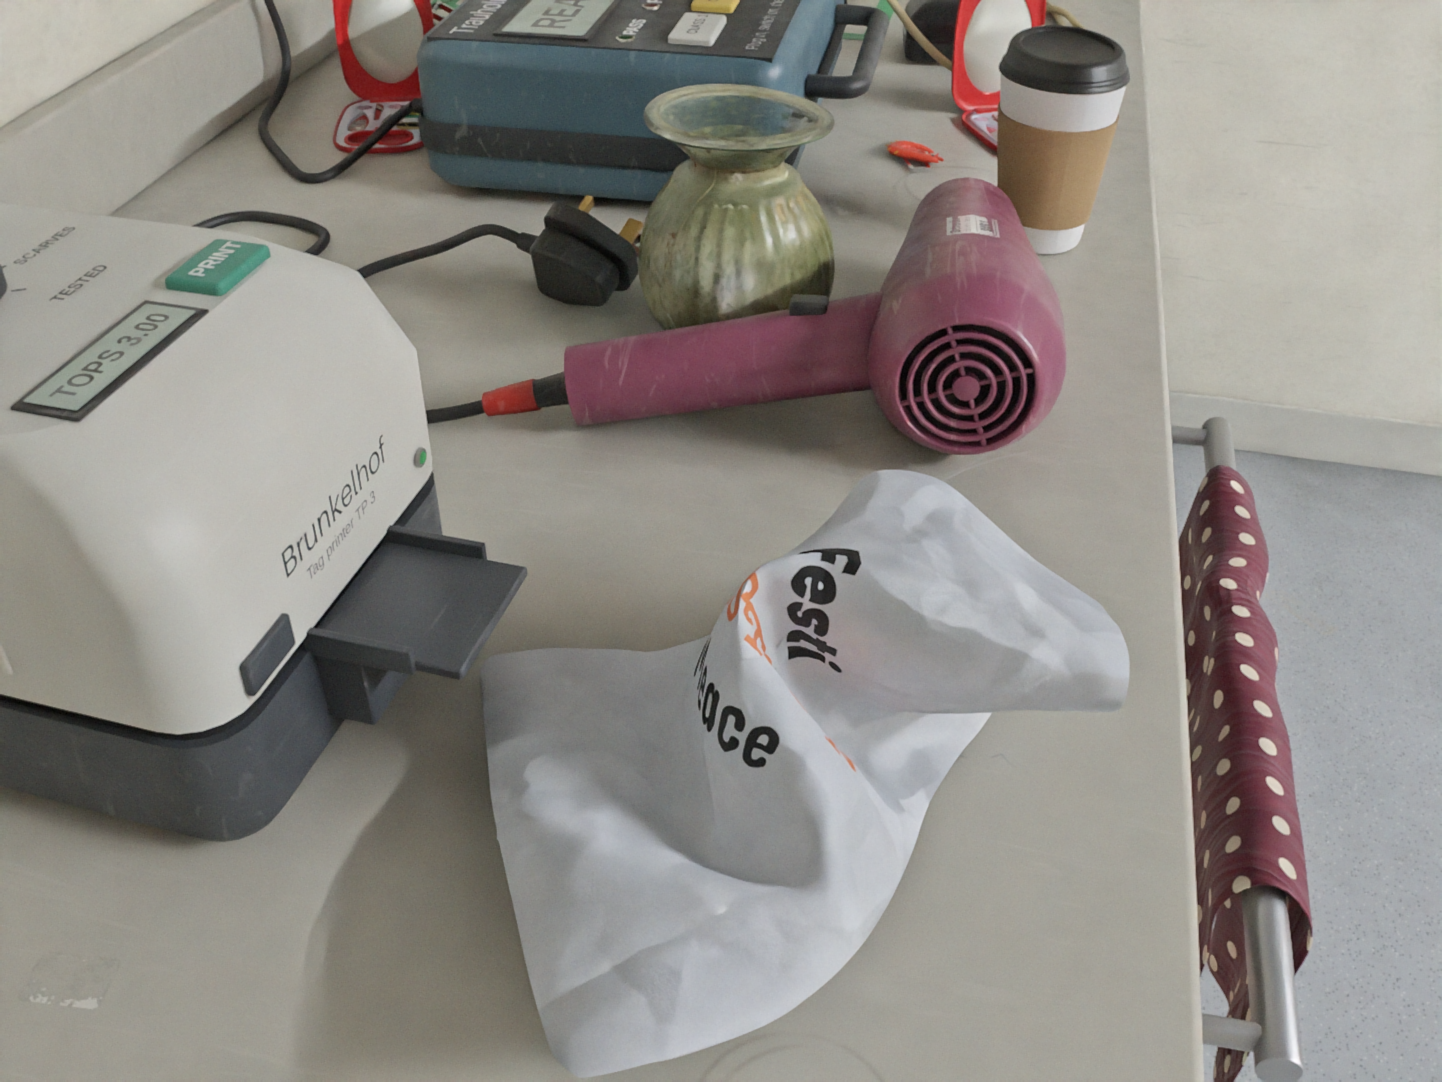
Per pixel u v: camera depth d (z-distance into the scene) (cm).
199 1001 37.6
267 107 89.4
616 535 54.5
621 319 68.5
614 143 75.1
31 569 35.5
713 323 58.5
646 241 63.1
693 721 41.7
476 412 60.3
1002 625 39.2
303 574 40.5
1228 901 62.1
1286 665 181.5
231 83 88.0
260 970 38.4
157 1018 37.1
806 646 41.0
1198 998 38.0
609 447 59.4
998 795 43.9
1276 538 203.5
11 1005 37.3
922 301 54.1
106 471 35.0
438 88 75.4
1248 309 208.4
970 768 44.8
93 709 38.3
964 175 83.1
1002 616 39.3
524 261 73.5
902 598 39.3
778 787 37.1
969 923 40.0
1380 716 173.9
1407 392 210.5
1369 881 153.1
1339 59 184.3
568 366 58.2
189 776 39.0
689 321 62.7
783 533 54.7
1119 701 38.7
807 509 56.0
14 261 42.7
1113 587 52.2
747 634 38.8
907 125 89.5
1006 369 53.6
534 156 76.5
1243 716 57.1
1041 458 59.0
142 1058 36.2
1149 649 49.4
